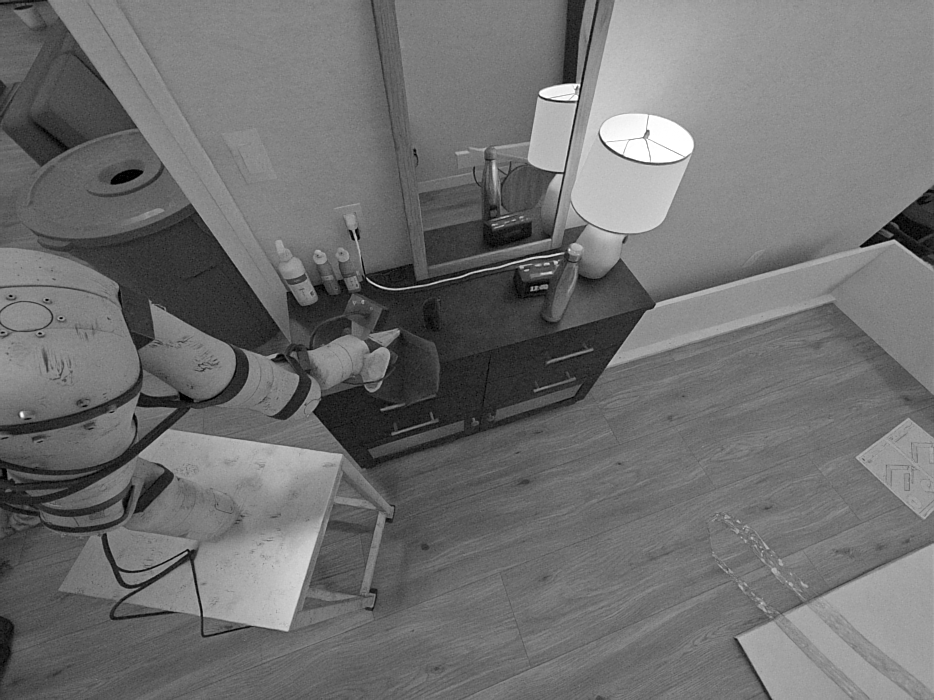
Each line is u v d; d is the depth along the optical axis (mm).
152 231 1256
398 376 940
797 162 1425
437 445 1661
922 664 1294
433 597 1405
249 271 1047
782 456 1699
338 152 866
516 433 1748
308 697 1254
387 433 1317
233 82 702
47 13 4489
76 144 1804
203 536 702
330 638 1338
